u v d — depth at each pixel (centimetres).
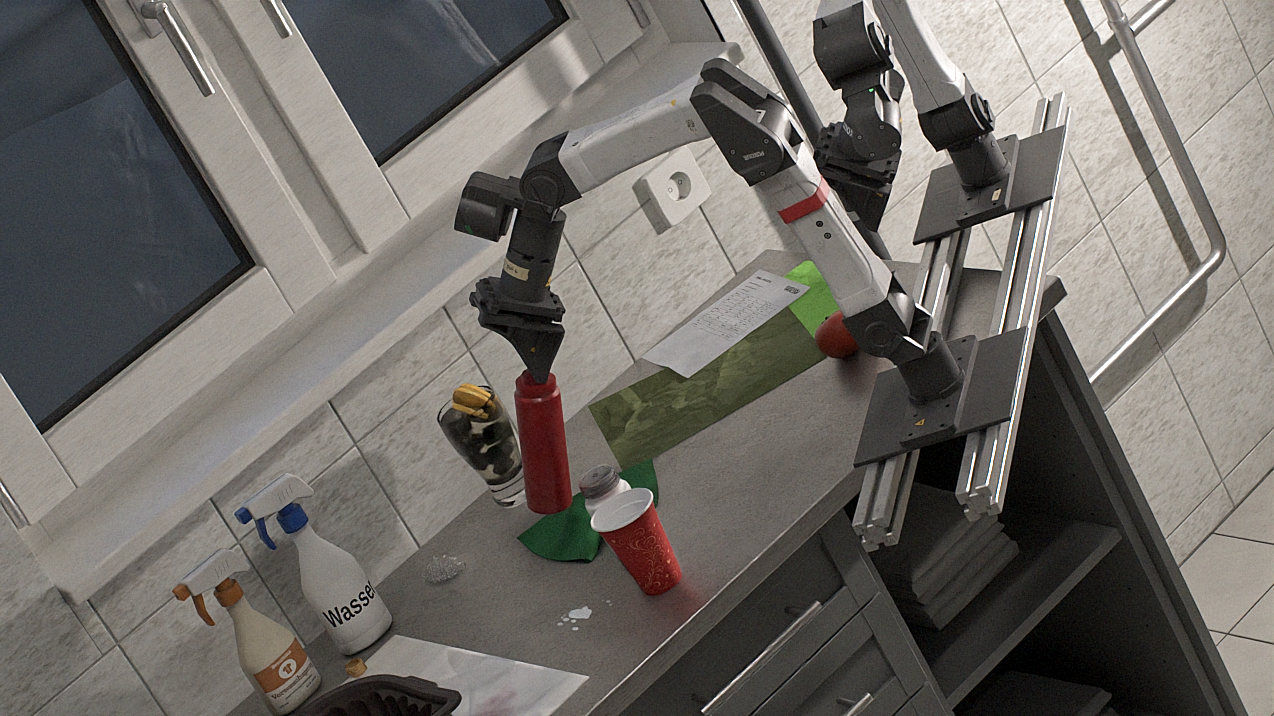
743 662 342.4
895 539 323.0
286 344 382.6
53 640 353.3
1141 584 382.4
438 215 393.8
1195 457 459.6
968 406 331.8
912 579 373.6
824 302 384.4
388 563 378.9
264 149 378.4
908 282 377.5
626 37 405.9
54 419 365.7
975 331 357.0
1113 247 446.0
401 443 378.5
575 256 391.2
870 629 351.7
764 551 336.7
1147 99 440.4
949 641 374.5
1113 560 383.9
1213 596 448.1
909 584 375.2
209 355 374.3
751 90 324.4
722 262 404.6
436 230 393.9
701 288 403.0
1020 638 369.9
